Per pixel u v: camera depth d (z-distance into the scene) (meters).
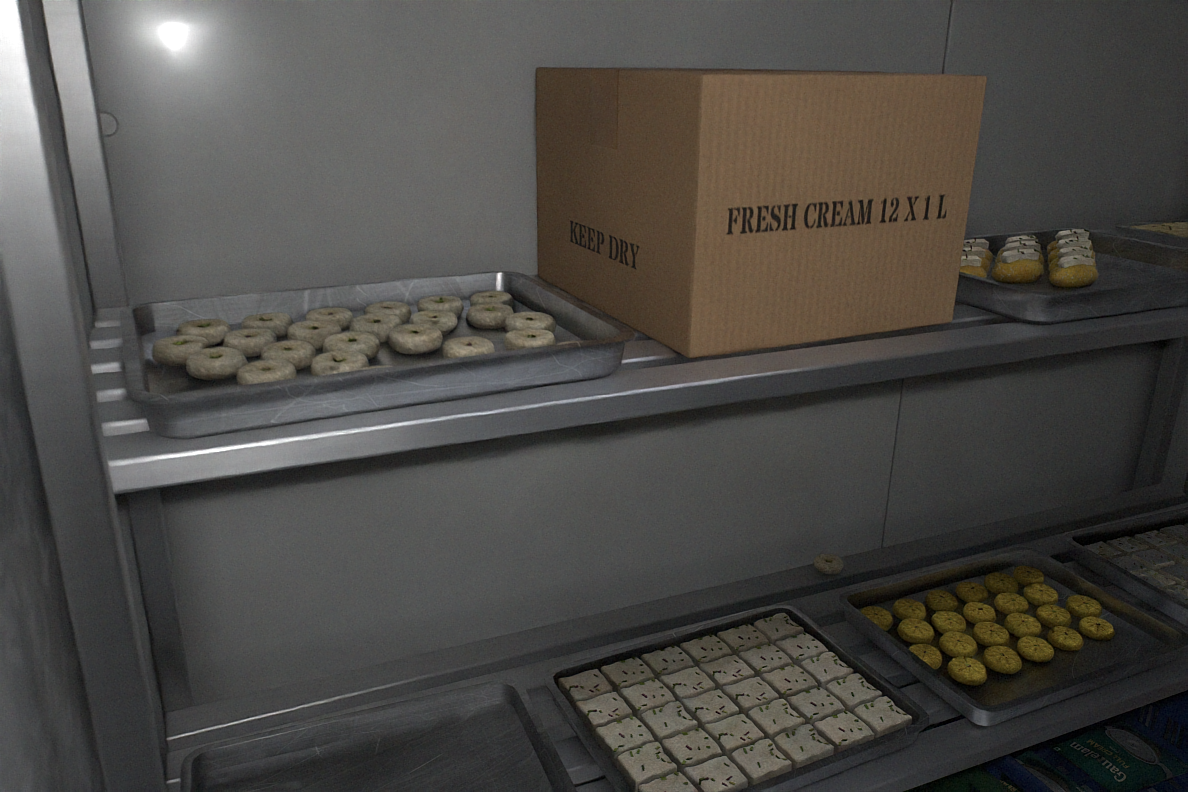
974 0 1.123
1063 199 1.283
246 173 0.863
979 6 1.128
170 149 0.833
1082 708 0.979
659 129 0.690
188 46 0.813
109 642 0.513
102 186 0.787
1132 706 1.004
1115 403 1.463
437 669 1.028
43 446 0.469
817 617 1.138
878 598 1.146
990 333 0.775
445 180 0.938
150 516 0.889
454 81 0.912
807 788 0.867
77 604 0.500
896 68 1.109
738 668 0.990
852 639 1.091
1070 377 1.402
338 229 0.912
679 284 0.694
